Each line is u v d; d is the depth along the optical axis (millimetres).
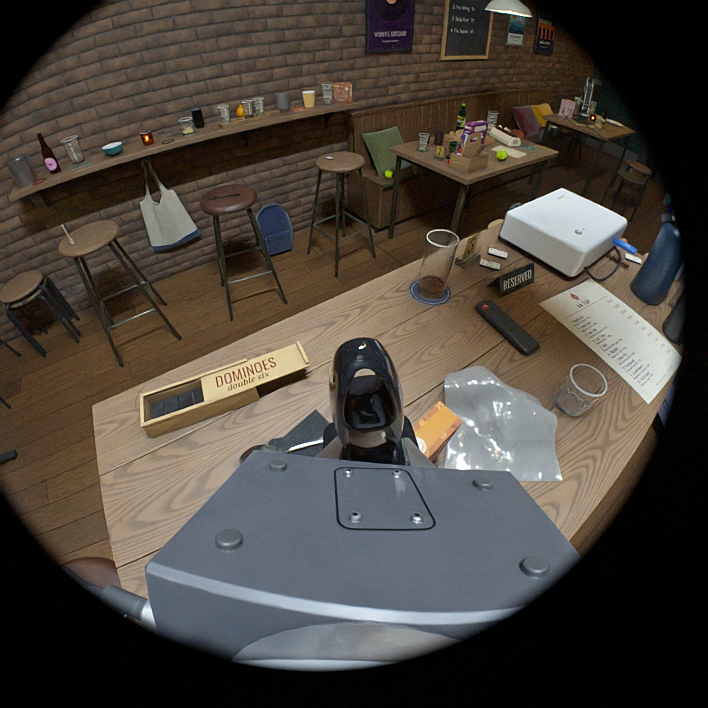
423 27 2297
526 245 795
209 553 63
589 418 486
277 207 2412
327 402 551
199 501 442
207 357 637
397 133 2619
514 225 804
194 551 63
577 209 801
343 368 106
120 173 1902
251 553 64
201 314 2167
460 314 681
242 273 2474
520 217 786
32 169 1513
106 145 1668
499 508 81
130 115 1746
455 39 2484
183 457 492
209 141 2077
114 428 531
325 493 91
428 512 81
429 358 604
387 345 633
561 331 627
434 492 92
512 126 3408
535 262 796
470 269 789
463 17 2381
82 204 1886
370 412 131
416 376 577
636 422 465
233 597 53
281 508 82
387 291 748
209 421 537
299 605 51
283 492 91
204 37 1693
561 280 740
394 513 81
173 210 2166
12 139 1465
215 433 520
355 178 2717
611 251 817
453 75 2721
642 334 598
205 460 488
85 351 1977
